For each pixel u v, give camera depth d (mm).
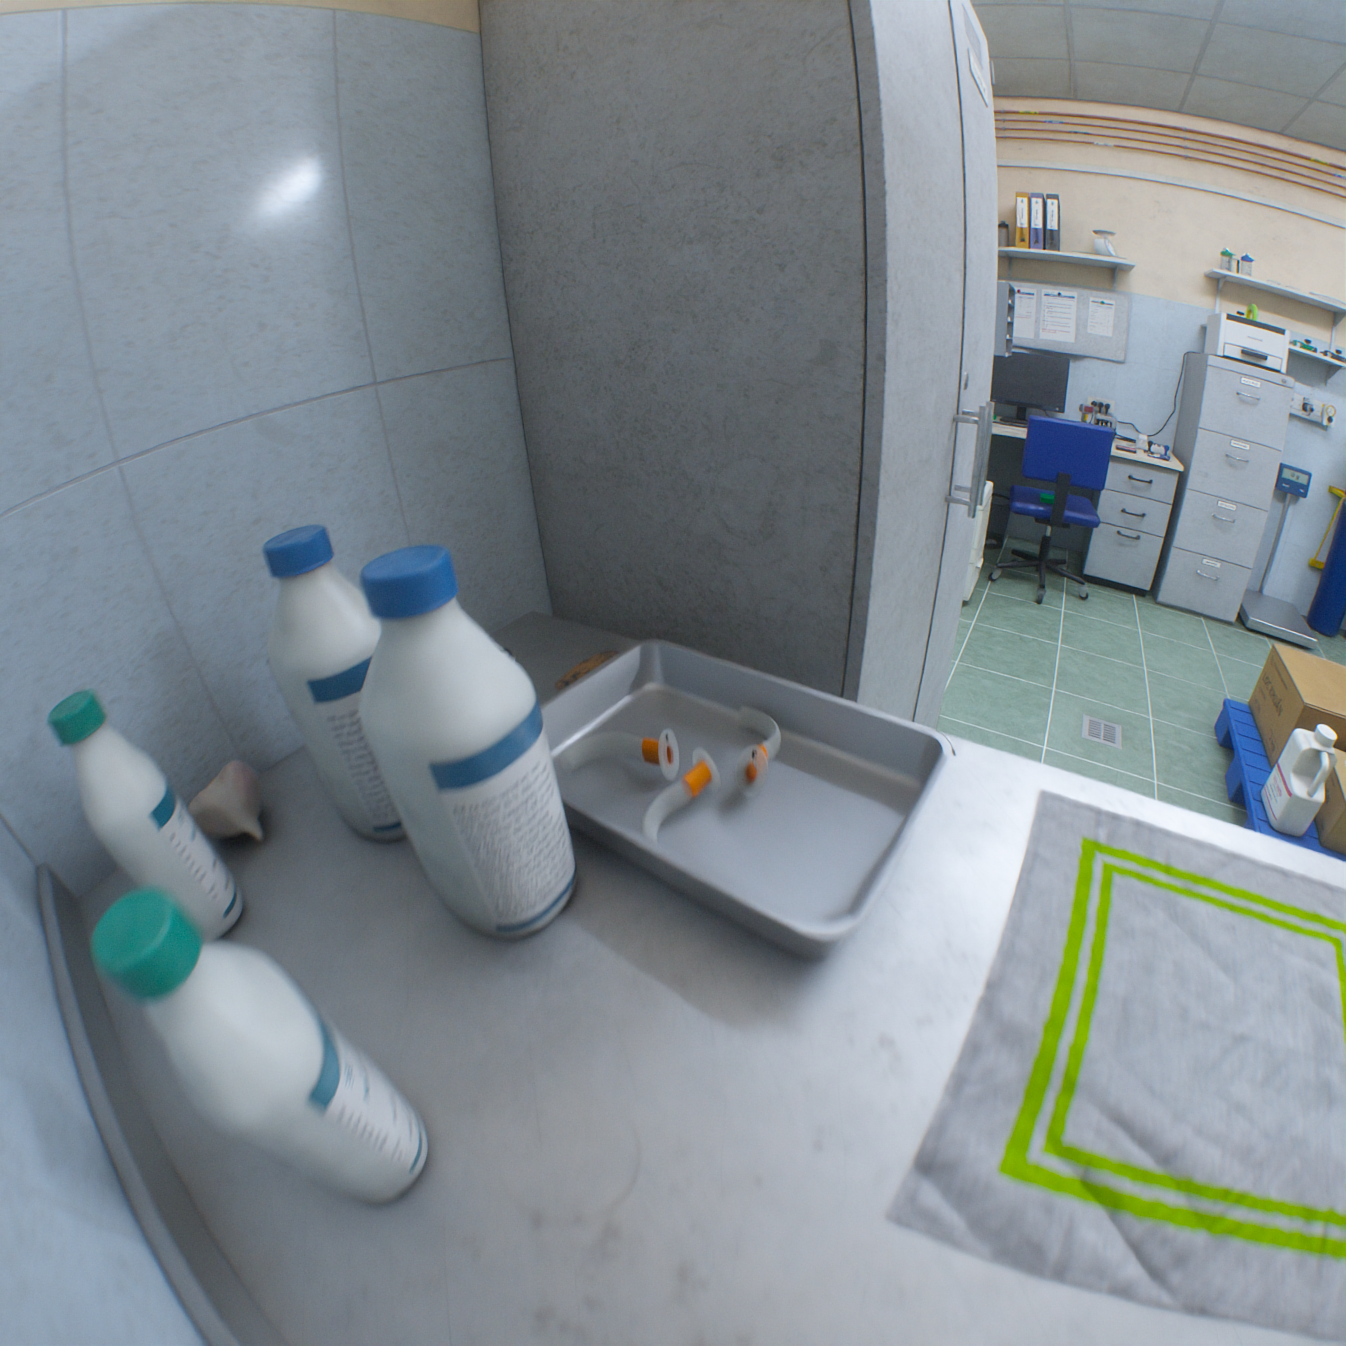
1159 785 1507
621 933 340
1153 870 320
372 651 354
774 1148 226
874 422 436
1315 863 282
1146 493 2353
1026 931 304
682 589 641
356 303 454
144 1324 85
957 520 869
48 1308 56
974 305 679
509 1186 215
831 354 426
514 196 505
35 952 239
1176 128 1572
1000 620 2475
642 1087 258
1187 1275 117
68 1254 84
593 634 666
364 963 322
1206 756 1573
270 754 514
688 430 540
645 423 564
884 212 345
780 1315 159
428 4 350
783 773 449
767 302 433
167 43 205
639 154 416
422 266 491
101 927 132
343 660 338
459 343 558
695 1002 297
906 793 417
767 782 442
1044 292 2574
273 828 425
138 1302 94
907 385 468
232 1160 206
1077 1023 248
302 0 263
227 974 157
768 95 333
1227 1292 99
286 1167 210
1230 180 1563
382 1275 171
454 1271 177
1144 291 2229
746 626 613
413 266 484
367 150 393
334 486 501
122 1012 270
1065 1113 209
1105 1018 246
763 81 327
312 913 354
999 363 2813
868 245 365
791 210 380
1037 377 2730
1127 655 2149
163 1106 223
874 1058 258
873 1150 218
